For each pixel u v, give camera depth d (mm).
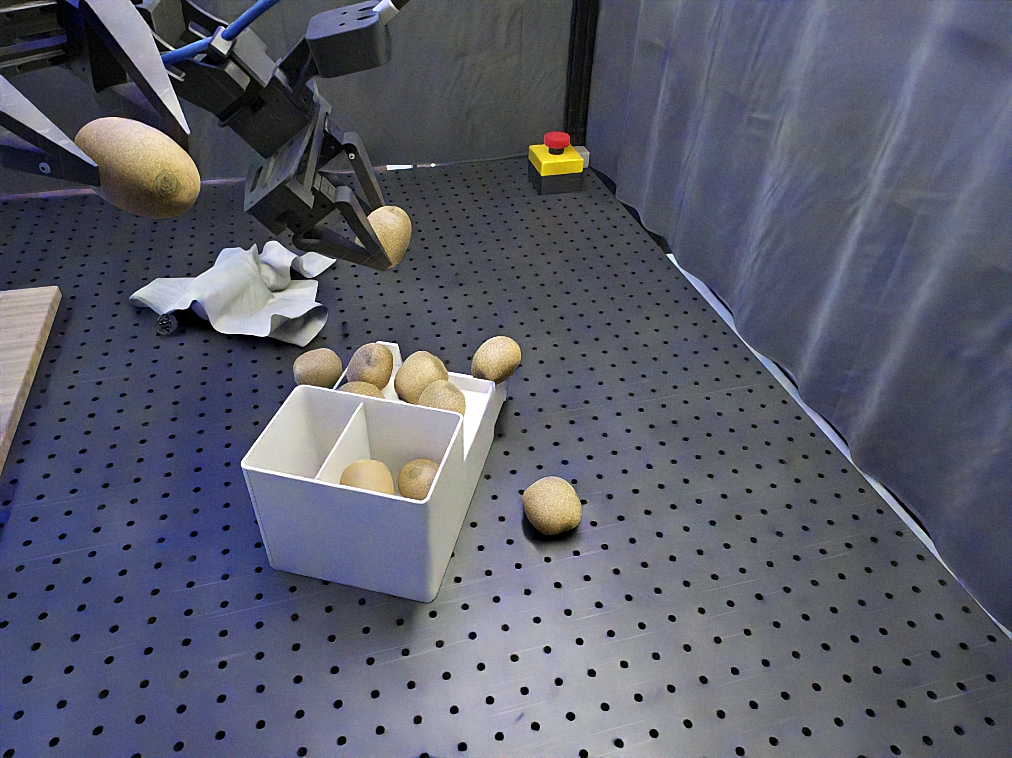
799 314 767
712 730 495
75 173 303
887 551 616
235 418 718
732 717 502
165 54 429
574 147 1212
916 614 570
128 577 574
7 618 545
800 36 703
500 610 560
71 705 496
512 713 499
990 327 544
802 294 754
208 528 613
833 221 697
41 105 1013
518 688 513
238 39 456
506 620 554
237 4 996
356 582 568
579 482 665
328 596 565
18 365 746
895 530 634
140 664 519
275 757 473
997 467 548
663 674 524
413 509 495
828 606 573
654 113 999
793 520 639
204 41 431
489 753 479
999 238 520
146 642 532
